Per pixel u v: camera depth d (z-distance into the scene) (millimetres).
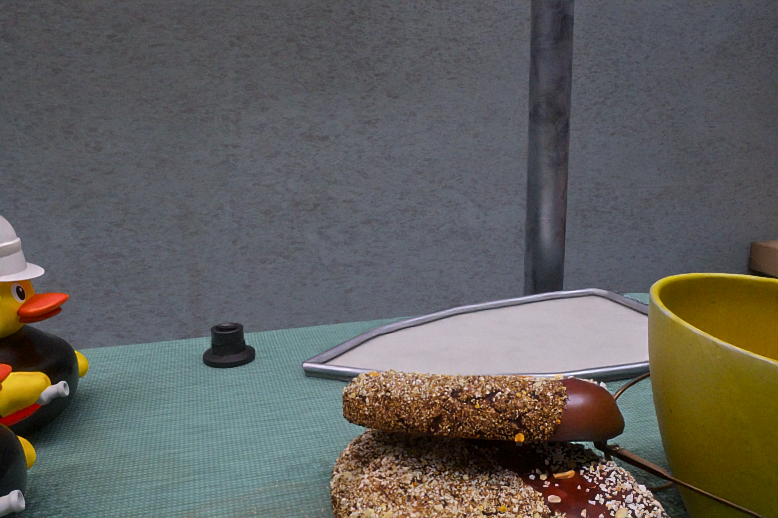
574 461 195
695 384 179
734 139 714
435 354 367
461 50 611
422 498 180
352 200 614
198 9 544
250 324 612
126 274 573
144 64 542
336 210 612
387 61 595
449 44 607
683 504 230
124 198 559
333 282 625
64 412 308
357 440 250
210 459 266
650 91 674
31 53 517
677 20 665
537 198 520
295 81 577
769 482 169
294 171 594
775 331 240
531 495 181
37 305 278
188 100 557
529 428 179
